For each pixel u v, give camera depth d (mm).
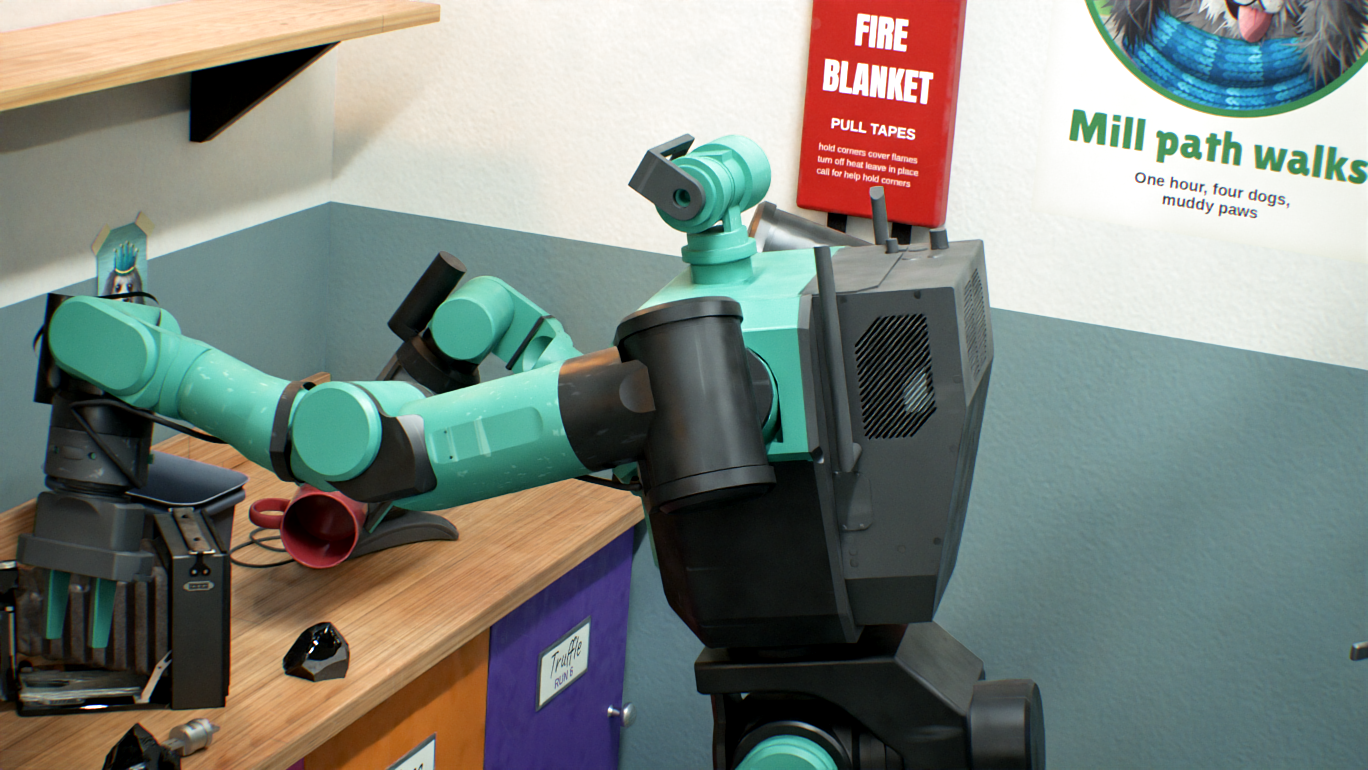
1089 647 2905
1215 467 2795
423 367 2424
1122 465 2838
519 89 3023
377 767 2496
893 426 2125
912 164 2810
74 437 1962
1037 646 2930
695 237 2002
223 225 2921
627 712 3091
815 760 2023
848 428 1892
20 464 2603
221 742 2227
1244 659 2834
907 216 2827
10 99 2109
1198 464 2802
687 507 1793
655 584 3109
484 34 3024
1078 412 2844
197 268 2882
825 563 1953
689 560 1979
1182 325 2773
